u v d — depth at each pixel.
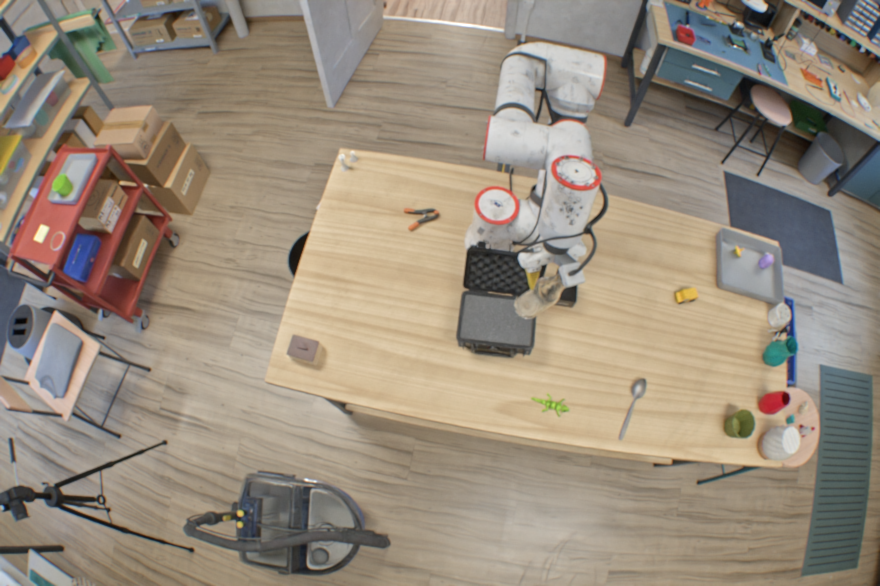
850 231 2.499
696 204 2.543
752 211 2.528
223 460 2.094
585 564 1.911
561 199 0.719
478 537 1.974
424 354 1.342
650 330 1.354
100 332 2.318
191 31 2.920
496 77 2.871
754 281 1.401
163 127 2.152
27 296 2.407
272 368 1.332
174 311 2.356
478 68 2.901
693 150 2.684
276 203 2.564
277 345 1.355
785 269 2.397
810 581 1.749
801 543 1.840
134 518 1.972
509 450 2.108
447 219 1.485
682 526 1.944
